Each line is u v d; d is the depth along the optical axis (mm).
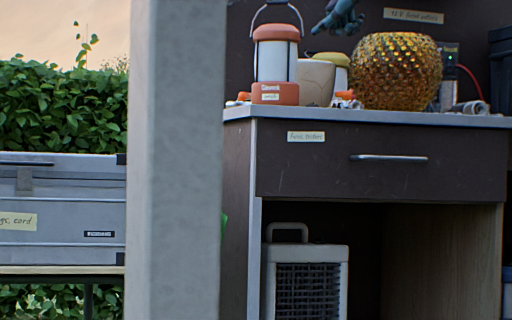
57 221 2048
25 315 5284
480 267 2237
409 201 2127
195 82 362
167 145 361
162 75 359
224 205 2154
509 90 2544
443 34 2625
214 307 370
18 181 2019
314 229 2561
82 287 4799
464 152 2140
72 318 4851
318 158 2049
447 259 2350
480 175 2154
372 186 2086
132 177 375
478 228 2244
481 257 2234
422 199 2119
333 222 2574
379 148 2085
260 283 2175
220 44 364
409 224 2496
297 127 2032
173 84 360
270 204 2524
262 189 2019
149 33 358
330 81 2201
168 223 363
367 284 2611
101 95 4831
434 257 2398
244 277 2058
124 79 4816
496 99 2588
